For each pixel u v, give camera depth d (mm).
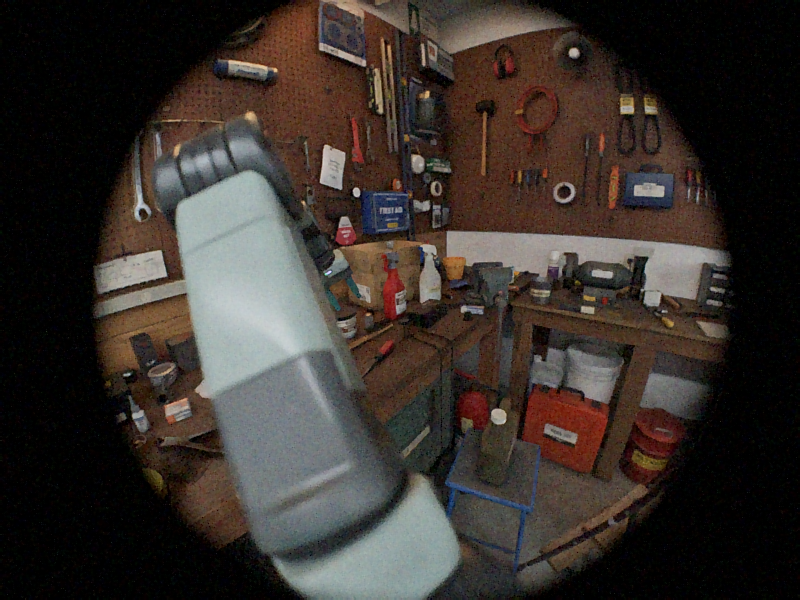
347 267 621
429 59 1530
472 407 1371
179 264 860
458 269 1689
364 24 1233
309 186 1198
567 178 1547
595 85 1307
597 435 1294
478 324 1124
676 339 1004
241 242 167
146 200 749
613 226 1469
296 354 144
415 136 1685
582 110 1391
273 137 1032
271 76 922
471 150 1850
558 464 1478
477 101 1725
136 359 786
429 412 1196
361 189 1433
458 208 2030
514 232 1855
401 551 118
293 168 1126
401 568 116
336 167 1241
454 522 1216
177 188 177
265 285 157
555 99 1410
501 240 1924
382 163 1517
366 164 1430
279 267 161
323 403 135
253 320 150
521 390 1518
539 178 1643
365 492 121
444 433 1364
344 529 115
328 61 1138
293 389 138
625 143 1314
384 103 1446
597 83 1297
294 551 110
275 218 177
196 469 463
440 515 139
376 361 825
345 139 1300
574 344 1638
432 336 991
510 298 1401
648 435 1191
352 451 129
